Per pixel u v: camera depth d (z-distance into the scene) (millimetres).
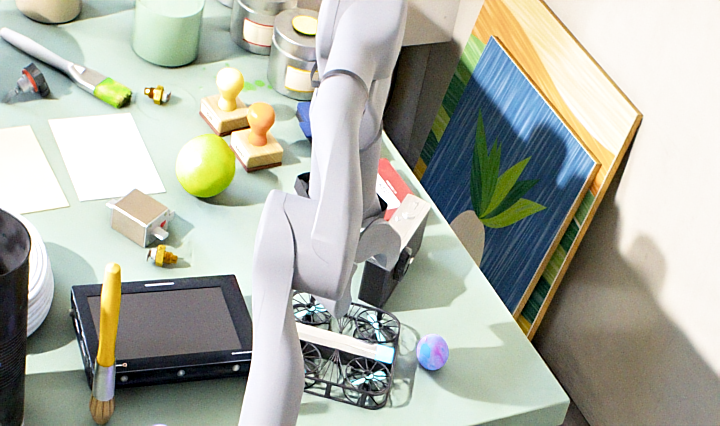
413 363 1650
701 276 2608
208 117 1873
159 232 1688
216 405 1543
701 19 2503
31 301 1524
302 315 1641
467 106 3020
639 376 2813
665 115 2625
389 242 1474
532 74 2897
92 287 1578
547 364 3086
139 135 1832
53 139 1794
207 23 2042
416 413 1596
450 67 3242
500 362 1682
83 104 1855
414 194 1869
